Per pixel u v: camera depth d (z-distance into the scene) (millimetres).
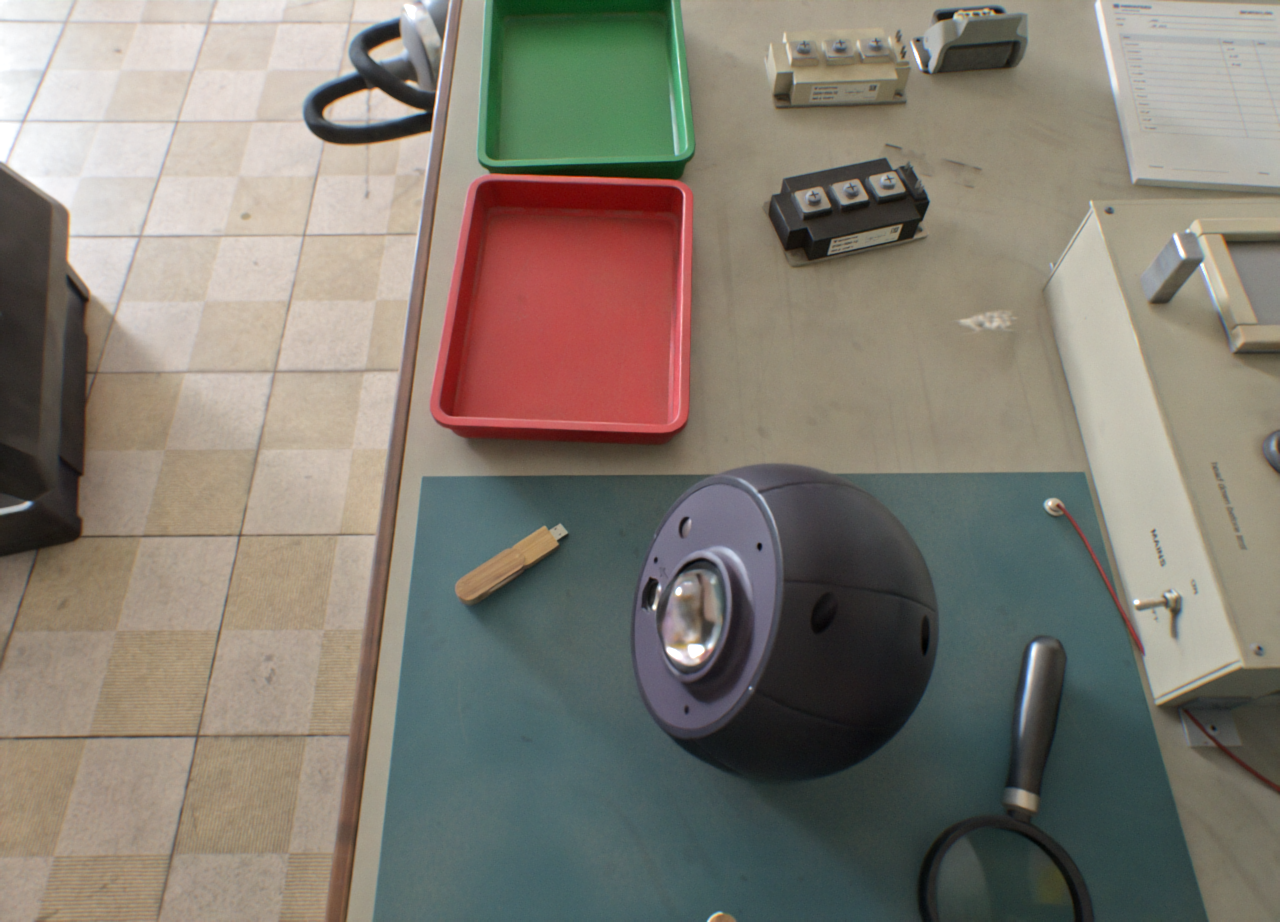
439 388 565
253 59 1940
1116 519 542
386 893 457
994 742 492
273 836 1214
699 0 789
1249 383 502
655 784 482
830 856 465
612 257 650
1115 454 543
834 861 464
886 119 720
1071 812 475
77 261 1679
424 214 673
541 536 542
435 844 468
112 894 1181
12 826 1221
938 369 608
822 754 385
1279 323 516
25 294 1334
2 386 1233
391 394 1542
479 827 472
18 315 1307
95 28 1986
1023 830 457
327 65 1931
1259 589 446
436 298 636
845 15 780
